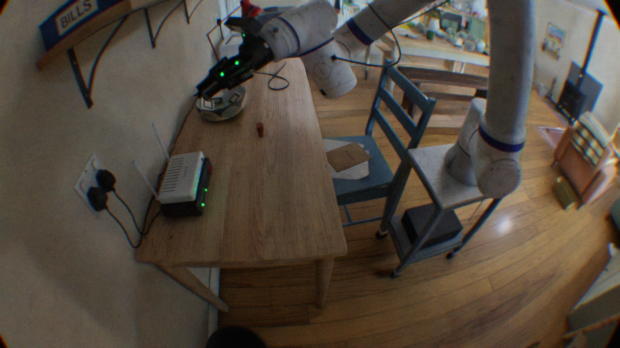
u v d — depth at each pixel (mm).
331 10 486
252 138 887
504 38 321
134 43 578
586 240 1025
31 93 197
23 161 195
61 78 285
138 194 647
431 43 1847
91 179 418
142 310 528
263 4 3663
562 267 972
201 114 930
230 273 1279
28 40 147
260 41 459
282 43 470
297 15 464
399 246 1145
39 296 175
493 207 867
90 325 292
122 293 462
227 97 1082
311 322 1084
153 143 765
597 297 453
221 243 596
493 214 1439
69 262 298
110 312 384
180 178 644
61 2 196
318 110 2371
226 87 452
